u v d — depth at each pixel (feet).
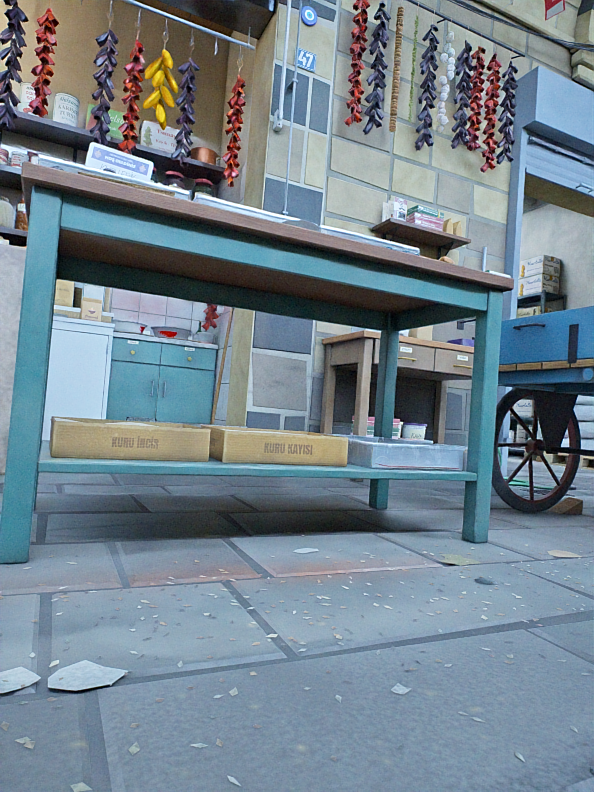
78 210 3.545
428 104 11.028
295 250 4.219
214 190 13.713
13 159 11.029
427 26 11.630
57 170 3.407
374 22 11.056
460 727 1.925
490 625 2.979
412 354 9.509
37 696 1.945
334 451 4.624
